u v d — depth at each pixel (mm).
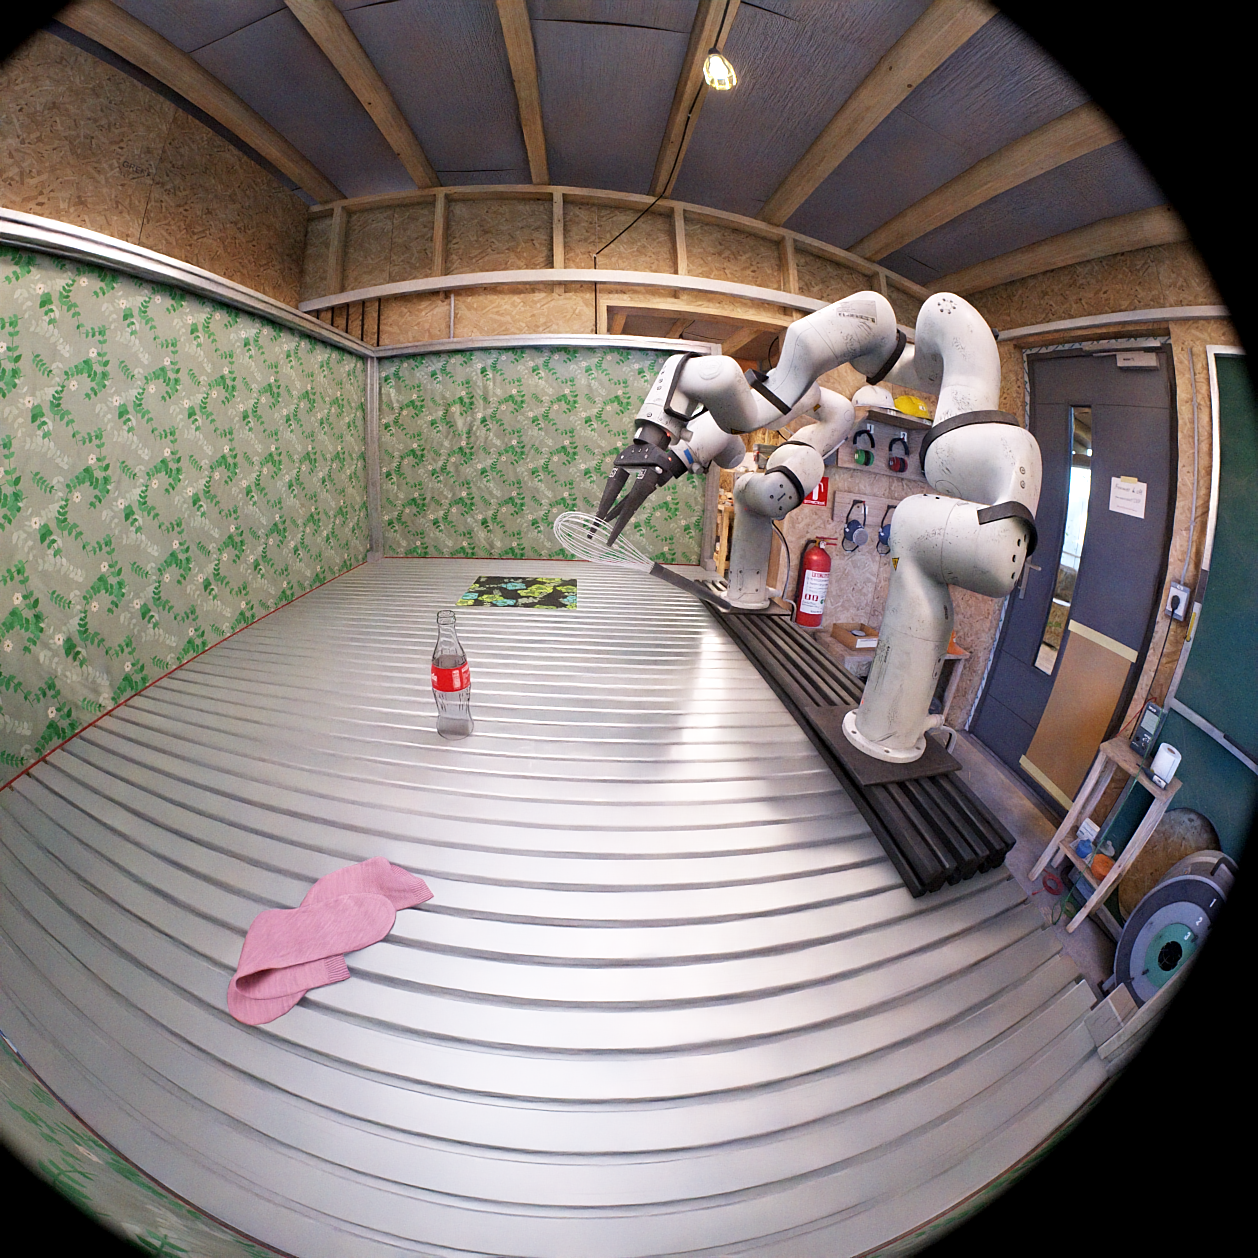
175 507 712
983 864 257
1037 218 523
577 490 1586
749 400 563
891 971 206
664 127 1123
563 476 1576
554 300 1806
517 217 1761
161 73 393
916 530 371
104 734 491
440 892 348
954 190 714
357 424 1484
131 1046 126
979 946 184
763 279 1731
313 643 894
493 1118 154
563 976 267
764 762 516
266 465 1005
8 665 348
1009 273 910
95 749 452
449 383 1509
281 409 1031
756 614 954
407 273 1897
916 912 253
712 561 1532
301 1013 211
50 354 350
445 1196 99
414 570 1527
